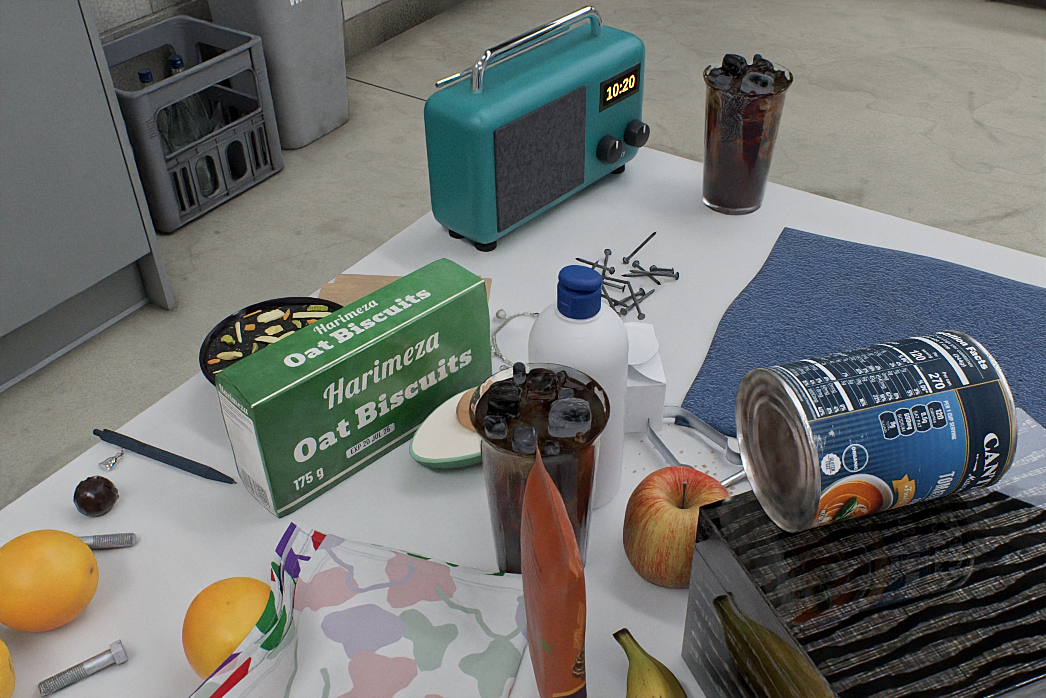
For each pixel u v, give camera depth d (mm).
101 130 1946
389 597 693
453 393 833
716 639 596
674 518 666
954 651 497
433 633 670
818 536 555
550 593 495
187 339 2155
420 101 3039
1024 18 3428
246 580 640
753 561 542
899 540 552
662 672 614
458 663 652
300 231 2482
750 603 541
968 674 487
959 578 531
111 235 2045
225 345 856
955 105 2938
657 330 928
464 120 940
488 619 678
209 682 595
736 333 913
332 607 687
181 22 2623
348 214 2540
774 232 1052
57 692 649
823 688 488
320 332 754
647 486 687
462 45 3364
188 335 2166
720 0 3630
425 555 728
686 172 1154
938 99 2971
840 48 3275
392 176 2687
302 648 648
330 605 688
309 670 648
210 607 619
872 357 538
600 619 683
